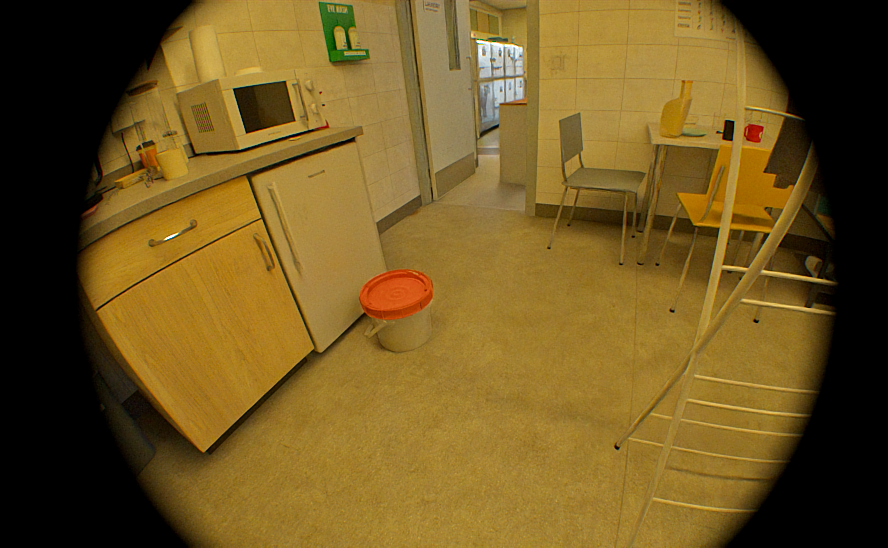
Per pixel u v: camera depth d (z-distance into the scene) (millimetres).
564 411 1165
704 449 971
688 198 1587
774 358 1229
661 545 760
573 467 989
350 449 1102
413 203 2970
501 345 1473
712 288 475
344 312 1553
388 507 931
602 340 1445
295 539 853
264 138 1213
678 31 1665
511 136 3212
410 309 1342
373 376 1379
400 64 2464
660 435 1039
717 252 463
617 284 1791
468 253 2232
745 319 1451
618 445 997
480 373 1348
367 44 2111
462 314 1681
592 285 1803
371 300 1437
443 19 2694
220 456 1083
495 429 1130
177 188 815
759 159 1109
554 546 806
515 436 1101
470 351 1457
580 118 2043
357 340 1578
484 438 1105
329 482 1003
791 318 1409
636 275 1848
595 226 2431
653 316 1544
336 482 1003
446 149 3165
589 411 1153
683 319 1504
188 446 1114
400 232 2622
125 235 726
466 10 3212
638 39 1789
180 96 1136
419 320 1432
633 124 2051
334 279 1459
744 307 1523
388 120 2471
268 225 1129
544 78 2139
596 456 1010
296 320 1305
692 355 508
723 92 1725
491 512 900
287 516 910
